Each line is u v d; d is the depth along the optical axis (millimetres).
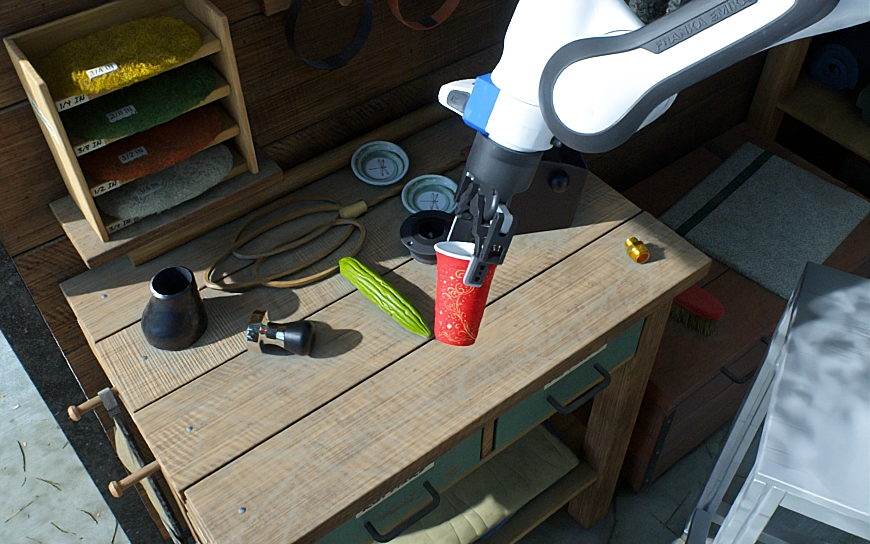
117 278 1253
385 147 1419
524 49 818
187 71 1093
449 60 1492
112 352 1160
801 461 1040
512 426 1256
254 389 1116
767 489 1055
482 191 928
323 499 1009
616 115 715
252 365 1143
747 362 1815
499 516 1585
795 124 2645
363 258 1279
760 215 1943
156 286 1144
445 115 1490
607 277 1249
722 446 1640
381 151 1420
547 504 1673
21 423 2089
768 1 656
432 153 1446
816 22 660
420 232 1272
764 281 1800
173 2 1089
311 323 1138
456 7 1425
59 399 1393
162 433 1071
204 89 1070
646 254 1265
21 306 1236
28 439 2058
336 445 1059
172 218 1137
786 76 2180
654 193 2012
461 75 1535
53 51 1016
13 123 1065
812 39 2362
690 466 1997
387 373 1133
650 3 1223
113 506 1650
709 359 1678
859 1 658
